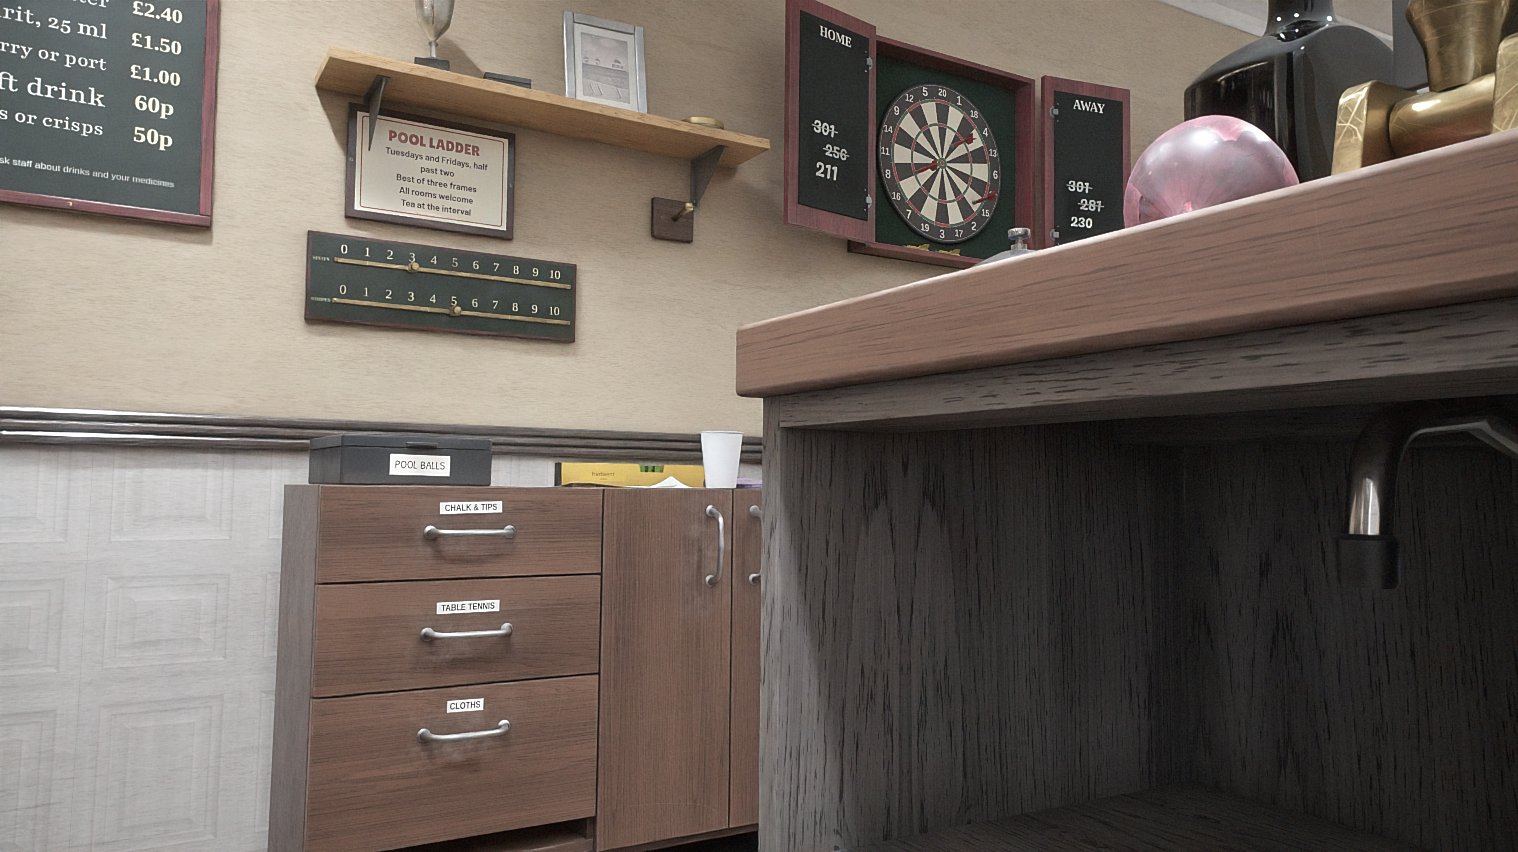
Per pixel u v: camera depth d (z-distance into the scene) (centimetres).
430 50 206.4
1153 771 70.6
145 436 185.0
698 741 191.7
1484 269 26.7
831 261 264.6
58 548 179.6
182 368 190.2
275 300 198.5
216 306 193.4
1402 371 29.4
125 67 187.3
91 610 181.5
